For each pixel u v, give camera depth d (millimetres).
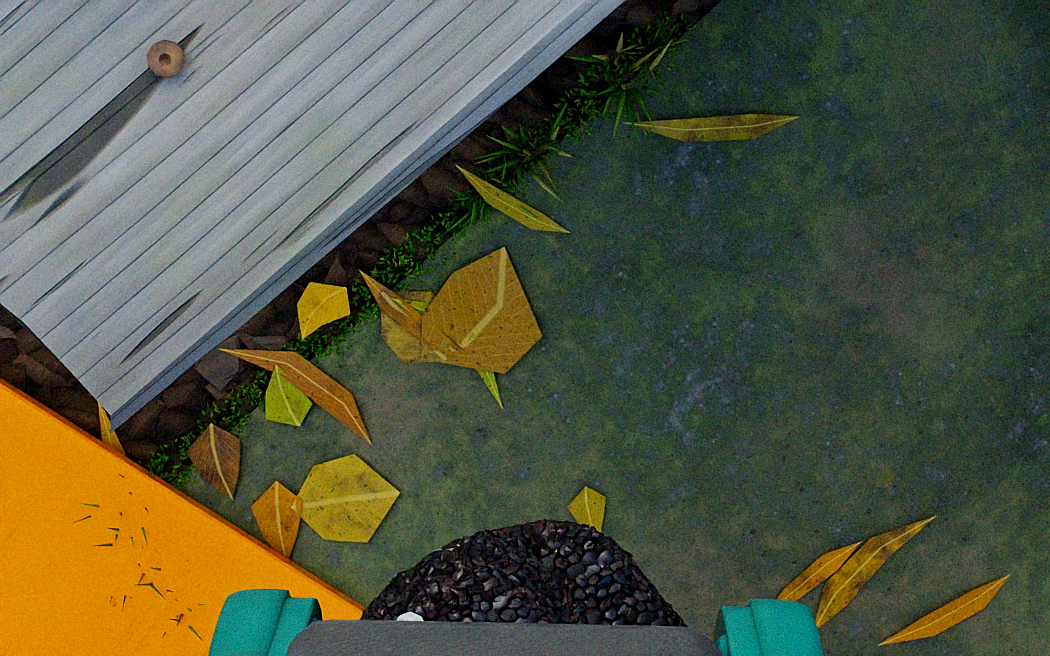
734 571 1316
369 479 1283
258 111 412
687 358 1282
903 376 1295
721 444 1296
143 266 419
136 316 422
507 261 1258
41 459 1255
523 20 412
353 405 1271
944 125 1260
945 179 1268
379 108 415
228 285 421
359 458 1279
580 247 1262
